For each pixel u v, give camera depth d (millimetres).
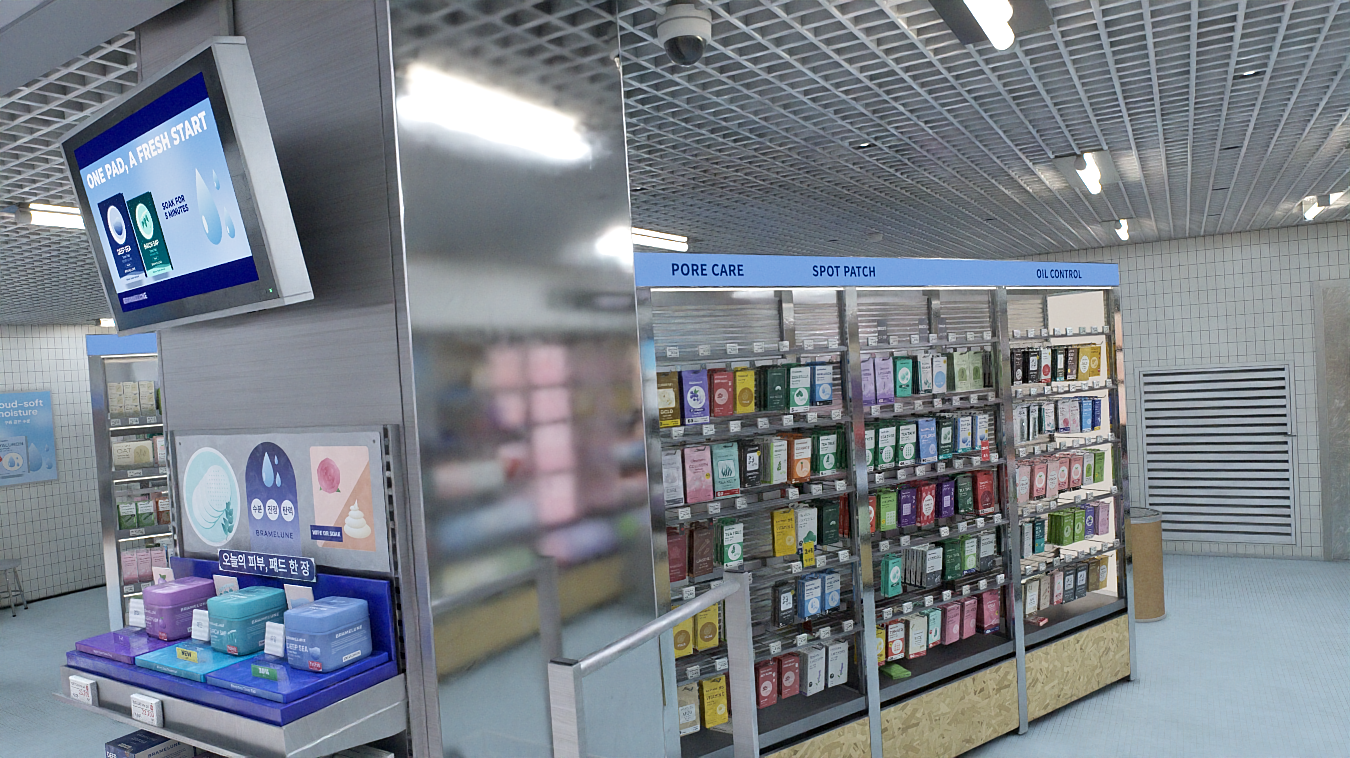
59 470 7878
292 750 1119
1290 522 6417
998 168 3721
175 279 1367
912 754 3442
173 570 1575
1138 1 1974
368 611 1267
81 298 6075
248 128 1150
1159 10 2024
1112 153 3495
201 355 1547
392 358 1286
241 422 1494
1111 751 3628
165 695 1252
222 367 1515
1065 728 3880
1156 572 5263
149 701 1254
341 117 1316
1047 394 3968
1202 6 1979
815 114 2744
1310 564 6248
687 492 2957
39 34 1552
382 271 1287
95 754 4243
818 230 5212
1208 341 6632
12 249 4072
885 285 3387
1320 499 6313
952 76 2393
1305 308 6298
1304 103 2883
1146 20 2035
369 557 1319
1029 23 2005
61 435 7905
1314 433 6311
